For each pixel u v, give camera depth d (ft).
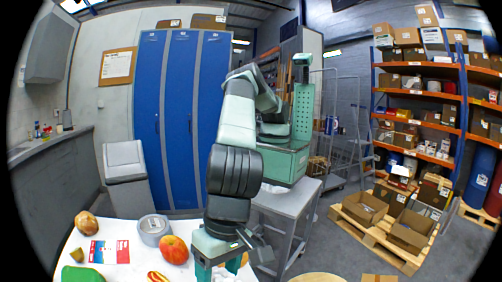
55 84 2.297
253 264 0.543
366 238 3.531
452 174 3.567
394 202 3.973
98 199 4.128
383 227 3.578
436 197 2.548
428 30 3.923
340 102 14.333
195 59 4.262
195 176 4.897
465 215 2.247
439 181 2.673
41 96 1.499
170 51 3.906
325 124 6.564
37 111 1.364
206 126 4.779
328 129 6.440
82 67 3.467
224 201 0.727
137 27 4.307
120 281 0.535
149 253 0.971
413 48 5.333
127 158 3.020
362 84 11.833
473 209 1.850
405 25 6.465
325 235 4.292
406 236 2.446
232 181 0.682
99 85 4.083
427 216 2.654
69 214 1.908
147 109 3.973
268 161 2.559
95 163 4.323
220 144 0.810
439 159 4.455
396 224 2.842
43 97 1.635
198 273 0.657
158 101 4.072
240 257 0.848
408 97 7.634
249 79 1.252
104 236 0.893
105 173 2.484
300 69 7.502
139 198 3.073
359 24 10.729
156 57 3.773
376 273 2.375
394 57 6.675
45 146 1.315
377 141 8.207
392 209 3.994
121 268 0.665
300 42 7.239
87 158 3.725
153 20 4.520
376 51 9.927
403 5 6.127
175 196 4.721
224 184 0.677
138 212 3.044
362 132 12.239
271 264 3.288
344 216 4.504
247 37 35.621
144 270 0.768
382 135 7.944
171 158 4.505
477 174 2.174
